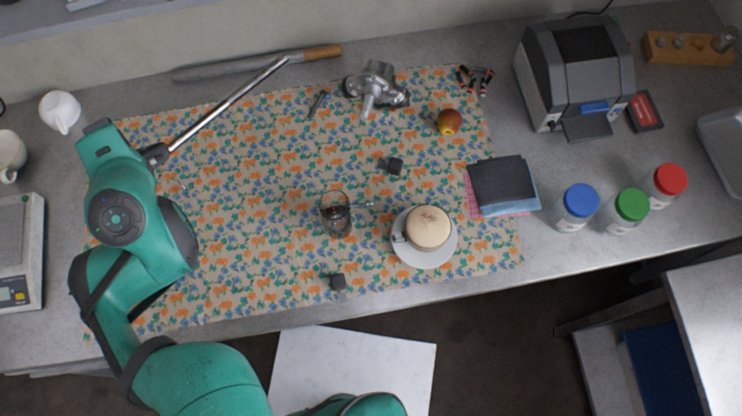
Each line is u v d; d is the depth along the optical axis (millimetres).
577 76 1102
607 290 1999
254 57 1318
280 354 1231
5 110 1264
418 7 1259
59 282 1109
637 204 1047
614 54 1116
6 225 1079
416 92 1277
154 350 564
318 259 1128
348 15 1242
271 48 1304
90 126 733
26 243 1081
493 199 1151
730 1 1350
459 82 1275
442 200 1175
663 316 1763
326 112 1257
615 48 1111
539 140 1230
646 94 1259
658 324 1602
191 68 1308
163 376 533
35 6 813
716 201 1172
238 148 1224
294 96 1274
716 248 1489
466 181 1190
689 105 1266
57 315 1083
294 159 1213
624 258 1125
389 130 1239
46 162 1216
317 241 1142
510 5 1310
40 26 797
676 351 1570
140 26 1135
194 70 1270
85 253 666
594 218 1159
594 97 1114
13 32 794
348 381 1208
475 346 1929
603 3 1360
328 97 1262
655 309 1773
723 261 1120
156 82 1294
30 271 1062
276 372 1216
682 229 1148
